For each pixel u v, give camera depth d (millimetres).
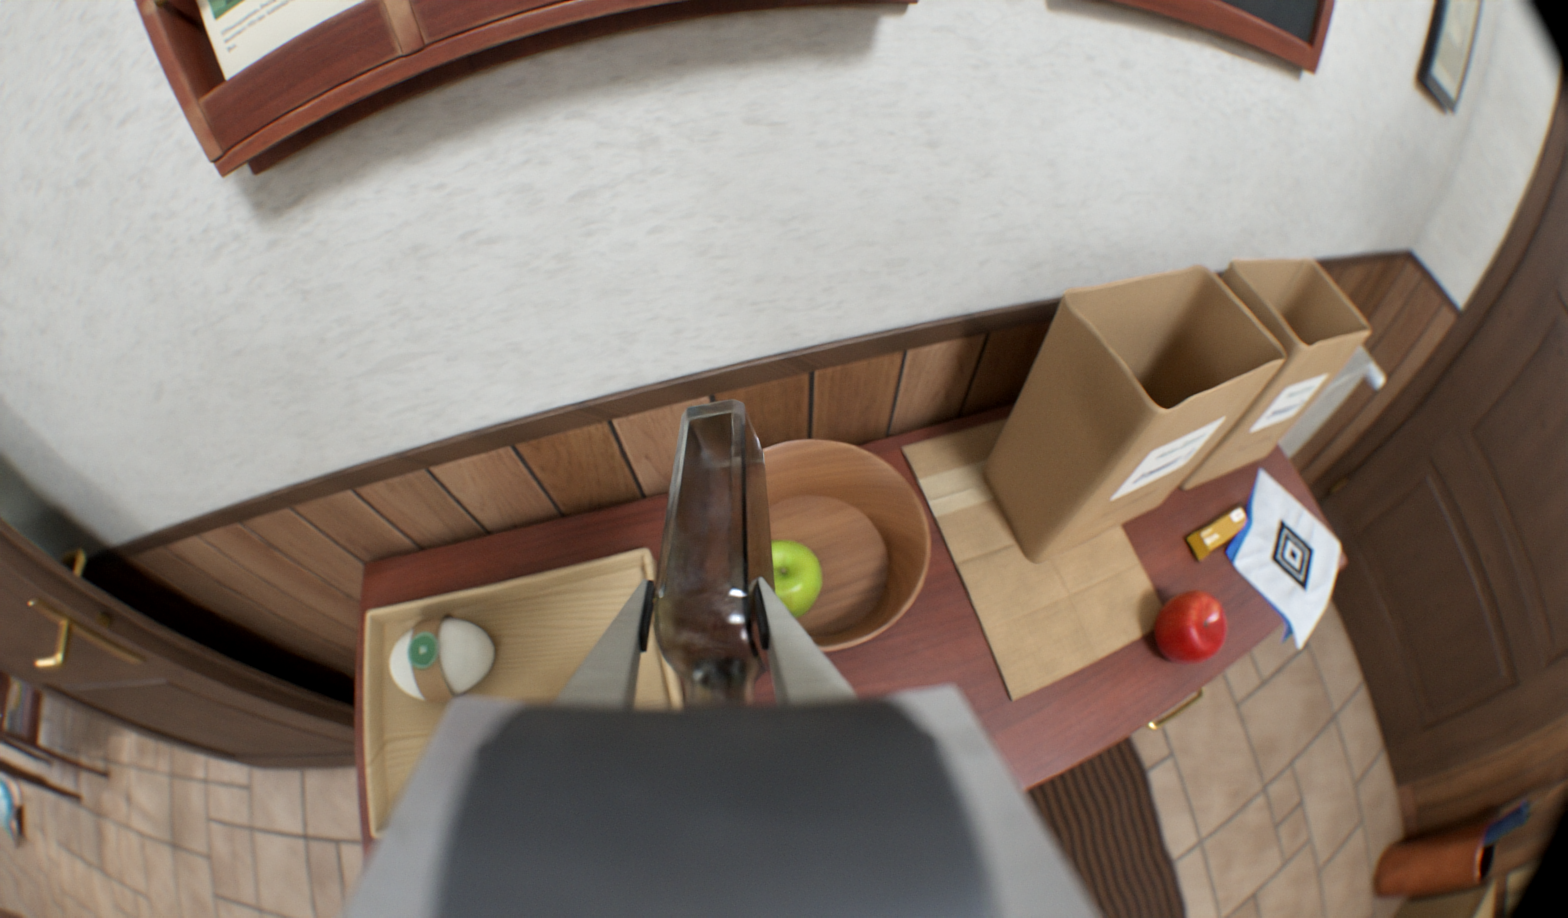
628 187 325
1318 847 612
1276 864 649
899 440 606
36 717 655
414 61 183
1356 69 249
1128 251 466
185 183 205
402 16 162
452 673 442
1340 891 475
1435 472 613
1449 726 413
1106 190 396
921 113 319
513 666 485
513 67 243
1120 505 443
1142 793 899
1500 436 362
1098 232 437
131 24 107
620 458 543
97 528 389
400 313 349
